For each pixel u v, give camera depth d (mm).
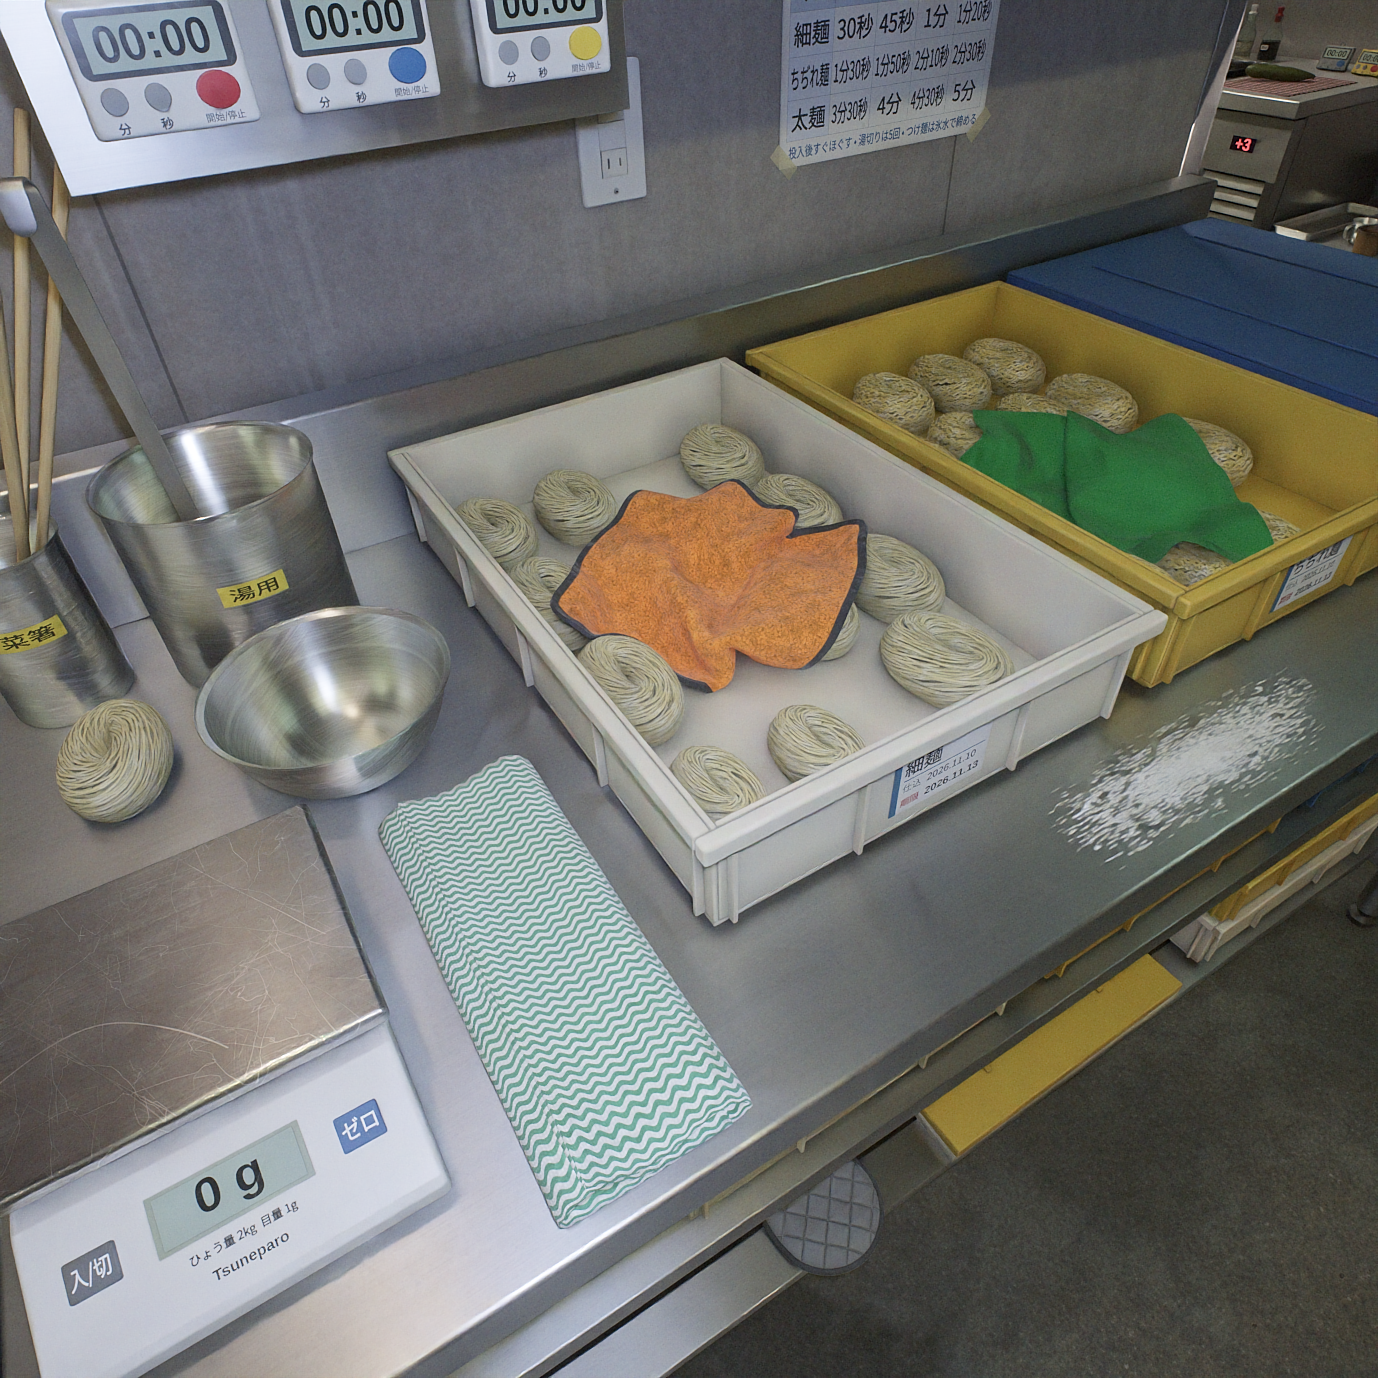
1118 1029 1174
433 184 849
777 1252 1029
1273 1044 1349
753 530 831
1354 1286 1120
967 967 570
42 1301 419
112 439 827
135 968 513
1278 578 733
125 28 447
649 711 680
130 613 866
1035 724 667
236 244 795
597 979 553
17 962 519
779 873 594
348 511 922
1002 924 592
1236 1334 1089
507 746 730
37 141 693
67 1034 485
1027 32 1087
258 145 514
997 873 622
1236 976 1432
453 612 866
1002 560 757
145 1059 473
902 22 997
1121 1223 1181
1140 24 1166
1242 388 952
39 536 714
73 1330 416
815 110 1001
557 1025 534
